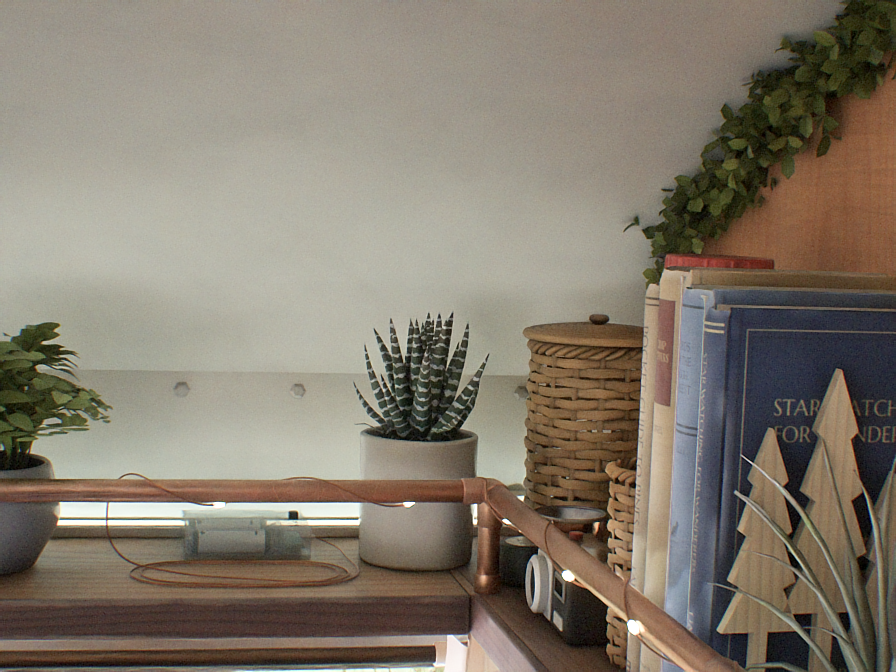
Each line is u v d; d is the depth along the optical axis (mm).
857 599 635
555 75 875
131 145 926
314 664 1065
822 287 715
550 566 867
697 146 972
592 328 994
